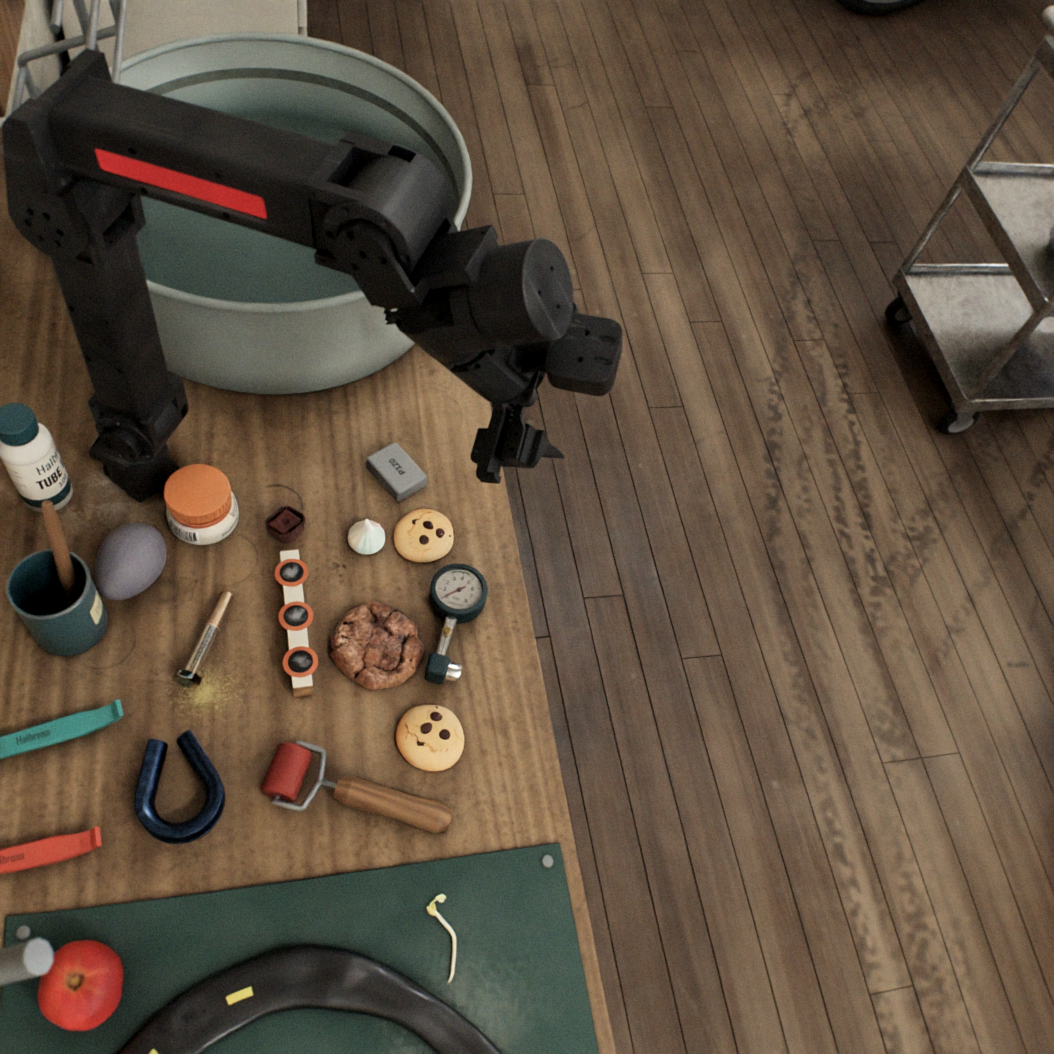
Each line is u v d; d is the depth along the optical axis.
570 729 1.860
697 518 2.164
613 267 2.541
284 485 1.017
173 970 0.765
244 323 0.954
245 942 0.784
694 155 2.834
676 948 1.683
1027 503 2.335
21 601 0.856
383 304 0.611
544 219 2.596
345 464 1.042
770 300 2.565
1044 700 2.055
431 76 2.840
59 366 1.051
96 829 0.795
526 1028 0.782
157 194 0.622
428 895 0.824
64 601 0.910
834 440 2.344
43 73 1.667
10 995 0.737
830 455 2.318
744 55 3.148
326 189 0.567
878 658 2.046
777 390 2.402
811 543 2.175
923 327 2.371
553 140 2.772
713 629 2.024
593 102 2.892
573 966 0.812
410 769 0.881
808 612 2.080
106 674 0.884
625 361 2.377
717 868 1.765
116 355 0.791
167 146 0.590
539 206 2.619
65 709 0.862
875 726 1.963
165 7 1.750
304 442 1.048
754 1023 1.637
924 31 3.422
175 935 0.779
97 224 0.672
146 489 0.974
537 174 2.685
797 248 2.689
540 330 0.592
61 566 0.838
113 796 0.831
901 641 2.077
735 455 2.275
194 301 0.927
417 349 1.141
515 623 0.974
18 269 1.112
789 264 2.650
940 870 1.826
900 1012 1.680
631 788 1.818
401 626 0.938
